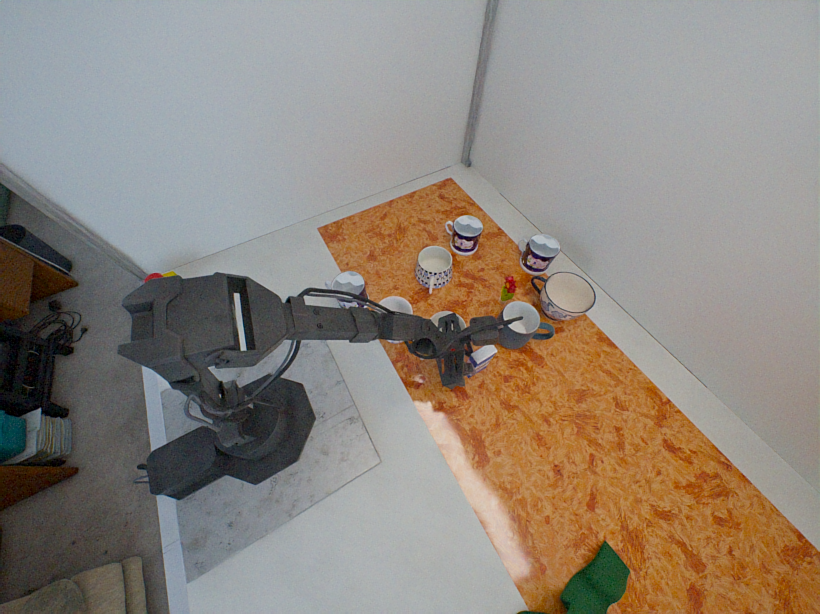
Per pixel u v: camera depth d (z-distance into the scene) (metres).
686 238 0.593
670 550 0.535
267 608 0.496
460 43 0.775
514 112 0.824
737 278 0.549
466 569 0.522
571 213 0.803
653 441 0.626
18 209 2.159
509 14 0.714
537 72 0.715
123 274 1.867
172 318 0.270
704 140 0.507
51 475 1.232
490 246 0.898
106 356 1.593
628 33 0.534
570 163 0.742
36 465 1.227
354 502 0.571
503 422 0.644
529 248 0.793
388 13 0.648
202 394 0.336
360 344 0.736
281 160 0.774
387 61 0.720
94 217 0.664
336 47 0.648
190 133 0.635
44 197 0.592
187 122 0.618
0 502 1.199
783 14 0.388
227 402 0.429
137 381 1.525
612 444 0.623
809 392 0.529
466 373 0.618
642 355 0.724
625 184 0.650
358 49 0.671
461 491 0.581
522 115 0.805
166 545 0.540
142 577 1.100
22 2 0.424
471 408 0.659
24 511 1.246
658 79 0.525
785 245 0.477
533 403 0.665
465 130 1.003
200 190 0.731
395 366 0.707
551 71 0.685
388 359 0.717
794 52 0.393
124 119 0.568
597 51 0.588
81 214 0.647
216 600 0.501
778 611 0.495
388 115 0.826
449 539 0.543
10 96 0.481
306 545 0.538
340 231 0.928
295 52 0.619
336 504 0.569
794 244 0.467
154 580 1.138
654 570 0.521
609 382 0.689
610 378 0.694
